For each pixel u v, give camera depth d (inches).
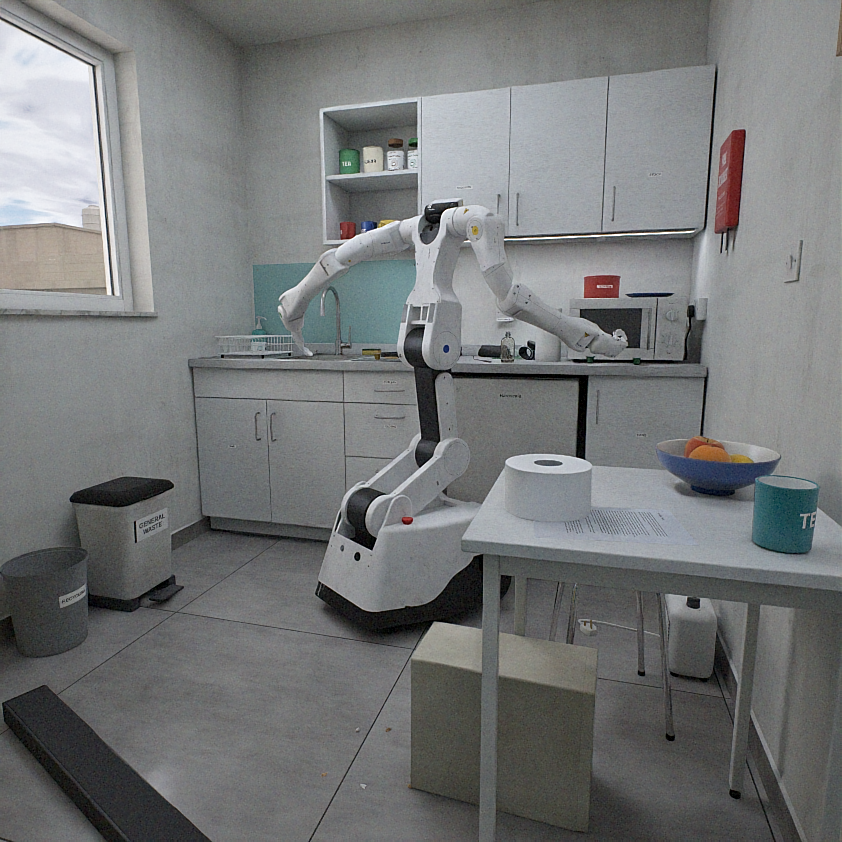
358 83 118.39
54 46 89.02
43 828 49.33
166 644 77.69
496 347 110.81
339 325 122.85
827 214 45.23
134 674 71.04
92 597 87.81
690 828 49.13
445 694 50.87
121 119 99.15
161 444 106.37
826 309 44.64
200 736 60.30
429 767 52.46
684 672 69.21
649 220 96.09
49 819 50.23
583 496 38.41
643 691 67.44
